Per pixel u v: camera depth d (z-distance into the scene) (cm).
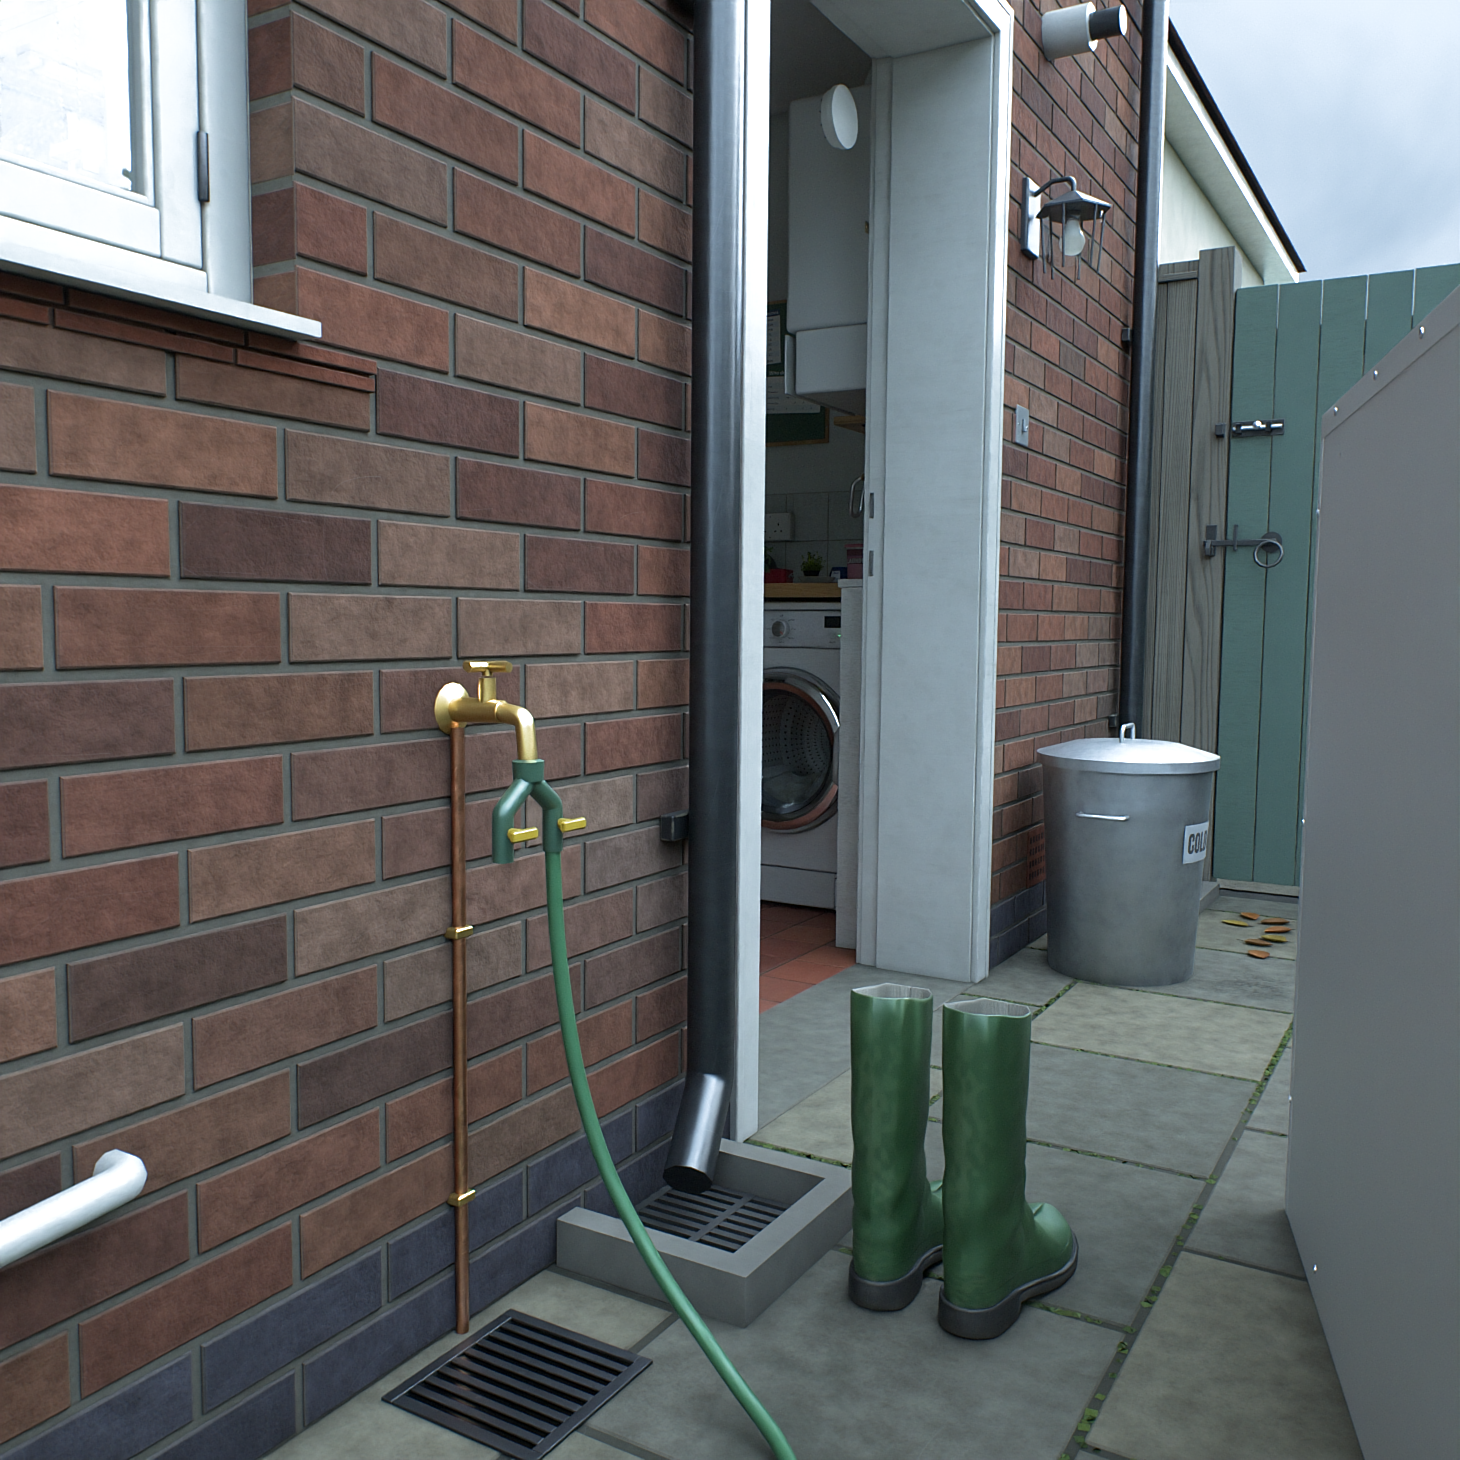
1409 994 111.8
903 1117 147.2
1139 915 281.4
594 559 158.8
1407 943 113.1
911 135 278.4
